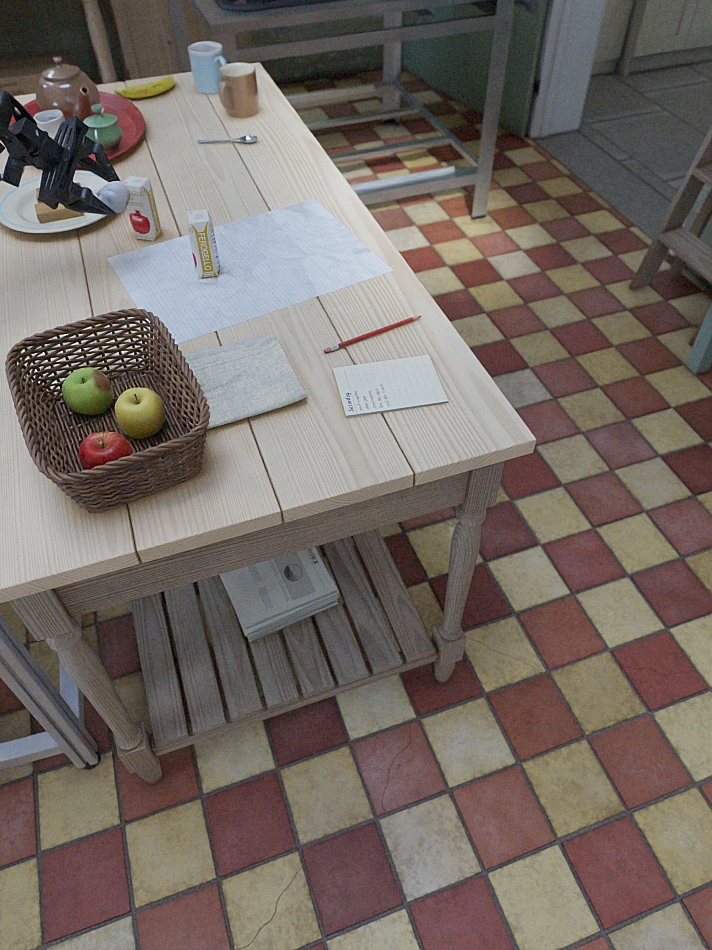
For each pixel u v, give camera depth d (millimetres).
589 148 3283
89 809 1396
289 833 1364
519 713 1514
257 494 907
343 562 1570
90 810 1395
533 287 2552
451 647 1414
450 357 1083
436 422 990
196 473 922
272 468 936
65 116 1590
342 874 1316
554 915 1269
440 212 2912
